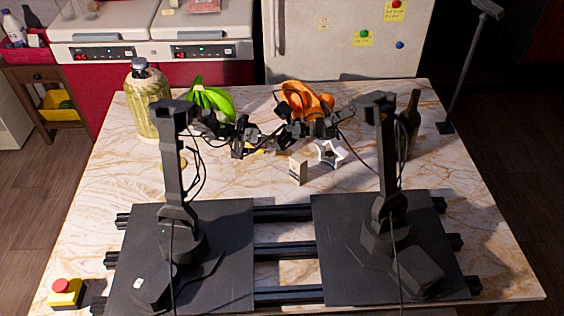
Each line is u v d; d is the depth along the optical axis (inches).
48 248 85.28
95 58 76.14
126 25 73.39
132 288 40.79
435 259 45.11
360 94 66.16
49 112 102.57
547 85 121.10
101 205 53.45
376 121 37.68
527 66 117.24
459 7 161.01
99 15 76.25
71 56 75.93
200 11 75.23
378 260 44.69
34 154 105.23
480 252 47.80
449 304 44.16
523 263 46.74
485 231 49.86
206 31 72.60
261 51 106.54
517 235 86.10
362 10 69.87
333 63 76.96
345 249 46.14
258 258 46.83
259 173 57.12
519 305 46.11
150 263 42.75
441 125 63.13
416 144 60.89
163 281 41.28
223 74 79.47
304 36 72.98
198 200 51.43
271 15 67.67
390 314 64.92
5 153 105.62
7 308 76.25
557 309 74.81
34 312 43.39
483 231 49.86
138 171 57.69
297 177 54.33
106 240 49.61
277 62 76.54
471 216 51.46
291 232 50.08
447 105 117.44
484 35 145.30
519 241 85.06
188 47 74.95
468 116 113.84
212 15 75.79
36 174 100.25
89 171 57.80
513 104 117.34
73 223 51.47
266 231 50.23
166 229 42.64
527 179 97.11
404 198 42.74
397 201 42.27
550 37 110.24
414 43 74.45
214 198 54.04
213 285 43.24
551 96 119.73
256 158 59.23
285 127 52.17
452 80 126.16
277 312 43.32
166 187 40.13
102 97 82.65
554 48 113.00
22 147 107.15
